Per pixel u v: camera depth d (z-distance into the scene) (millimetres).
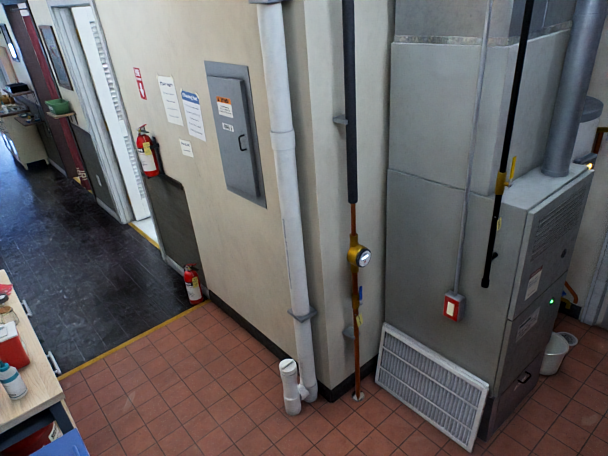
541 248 1761
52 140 6051
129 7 2607
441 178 1850
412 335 2367
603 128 2311
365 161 2021
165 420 2522
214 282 3281
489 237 1700
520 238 1667
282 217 1974
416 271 2159
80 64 3993
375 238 2276
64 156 6011
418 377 2370
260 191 2240
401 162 1983
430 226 1982
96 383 2811
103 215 5010
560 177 1817
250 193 2278
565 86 1671
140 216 4800
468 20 1541
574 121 1711
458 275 1932
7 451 1913
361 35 1749
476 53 1542
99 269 4004
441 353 2245
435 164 1847
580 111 1698
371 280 2383
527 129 1743
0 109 6478
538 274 1857
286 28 1644
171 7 2233
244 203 2433
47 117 5731
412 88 1793
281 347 2788
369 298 2430
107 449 2393
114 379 2827
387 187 2094
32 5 4202
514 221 1660
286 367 2334
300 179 1939
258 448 2321
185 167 2876
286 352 2758
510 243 1707
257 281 2690
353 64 1643
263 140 2048
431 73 1703
